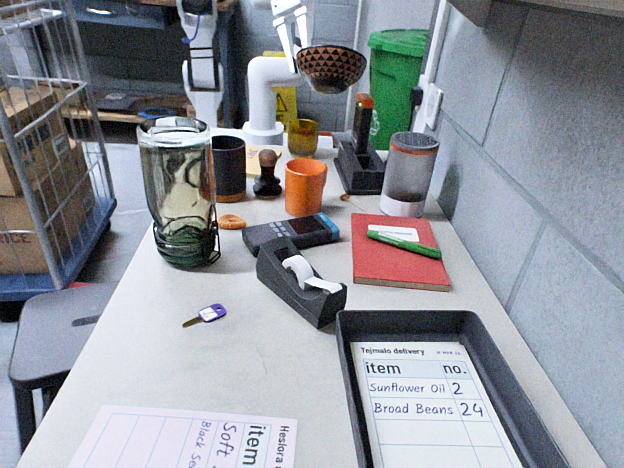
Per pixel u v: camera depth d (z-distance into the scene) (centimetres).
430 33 106.3
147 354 54.3
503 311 66.0
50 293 100.8
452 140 90.2
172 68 326.8
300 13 88.3
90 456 43.4
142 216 224.2
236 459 43.8
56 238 147.4
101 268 186.2
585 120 51.8
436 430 47.5
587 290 50.3
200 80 226.8
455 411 49.7
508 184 67.9
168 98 327.3
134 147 299.8
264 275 65.3
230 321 60.0
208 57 221.9
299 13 88.4
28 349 87.1
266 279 65.3
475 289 70.0
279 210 87.5
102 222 187.2
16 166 125.2
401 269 70.7
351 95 347.6
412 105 109.4
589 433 50.0
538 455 45.2
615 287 46.7
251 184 96.7
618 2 48.4
